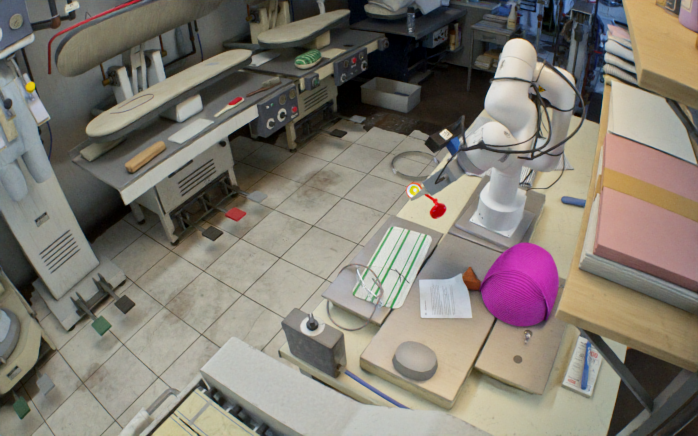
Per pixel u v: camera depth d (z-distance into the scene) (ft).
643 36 1.146
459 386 2.684
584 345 2.920
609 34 4.016
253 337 6.798
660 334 1.326
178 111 6.966
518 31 12.628
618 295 1.508
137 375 6.222
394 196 9.425
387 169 10.247
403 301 3.277
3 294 6.146
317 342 2.758
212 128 6.916
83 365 6.321
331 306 3.504
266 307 7.275
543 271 2.922
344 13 10.096
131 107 6.375
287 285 7.637
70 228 6.900
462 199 4.472
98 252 8.044
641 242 1.500
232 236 8.733
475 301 3.230
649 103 2.658
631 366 5.631
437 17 12.505
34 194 6.020
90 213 8.990
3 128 4.293
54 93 7.157
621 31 4.109
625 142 2.126
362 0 12.480
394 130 11.758
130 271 8.087
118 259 8.378
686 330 1.310
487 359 2.821
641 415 1.591
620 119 2.418
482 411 2.677
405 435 1.780
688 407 1.118
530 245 3.079
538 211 4.000
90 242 8.900
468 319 3.105
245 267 8.034
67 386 5.965
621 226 1.585
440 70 15.271
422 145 11.031
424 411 1.850
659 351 1.284
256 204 9.509
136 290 7.682
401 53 12.954
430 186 2.947
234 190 9.080
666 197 1.713
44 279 6.630
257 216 9.182
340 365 2.904
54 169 7.779
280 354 3.256
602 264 1.551
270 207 9.391
